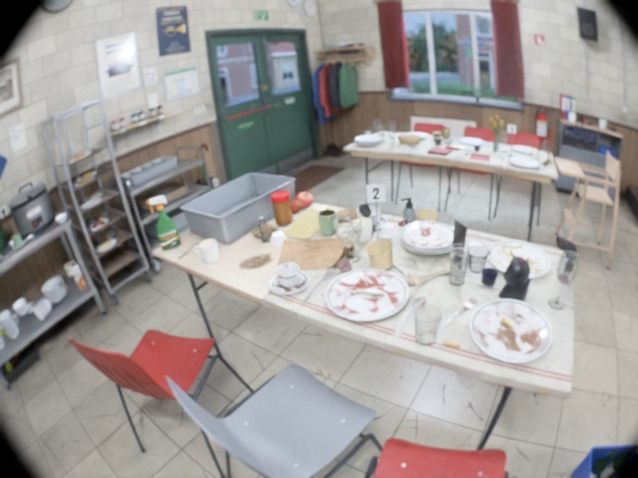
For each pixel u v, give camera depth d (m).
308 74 4.751
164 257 1.499
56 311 1.956
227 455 1.131
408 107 4.676
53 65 1.800
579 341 1.581
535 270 1.095
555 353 0.761
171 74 2.916
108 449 1.256
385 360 1.780
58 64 1.841
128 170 2.818
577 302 1.876
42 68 1.715
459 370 0.814
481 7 3.288
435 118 4.425
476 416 1.358
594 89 2.929
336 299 1.095
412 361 1.745
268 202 1.666
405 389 1.587
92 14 1.907
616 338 1.492
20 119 1.698
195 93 3.241
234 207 1.920
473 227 2.973
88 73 2.144
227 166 3.904
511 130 2.324
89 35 1.987
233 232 1.523
